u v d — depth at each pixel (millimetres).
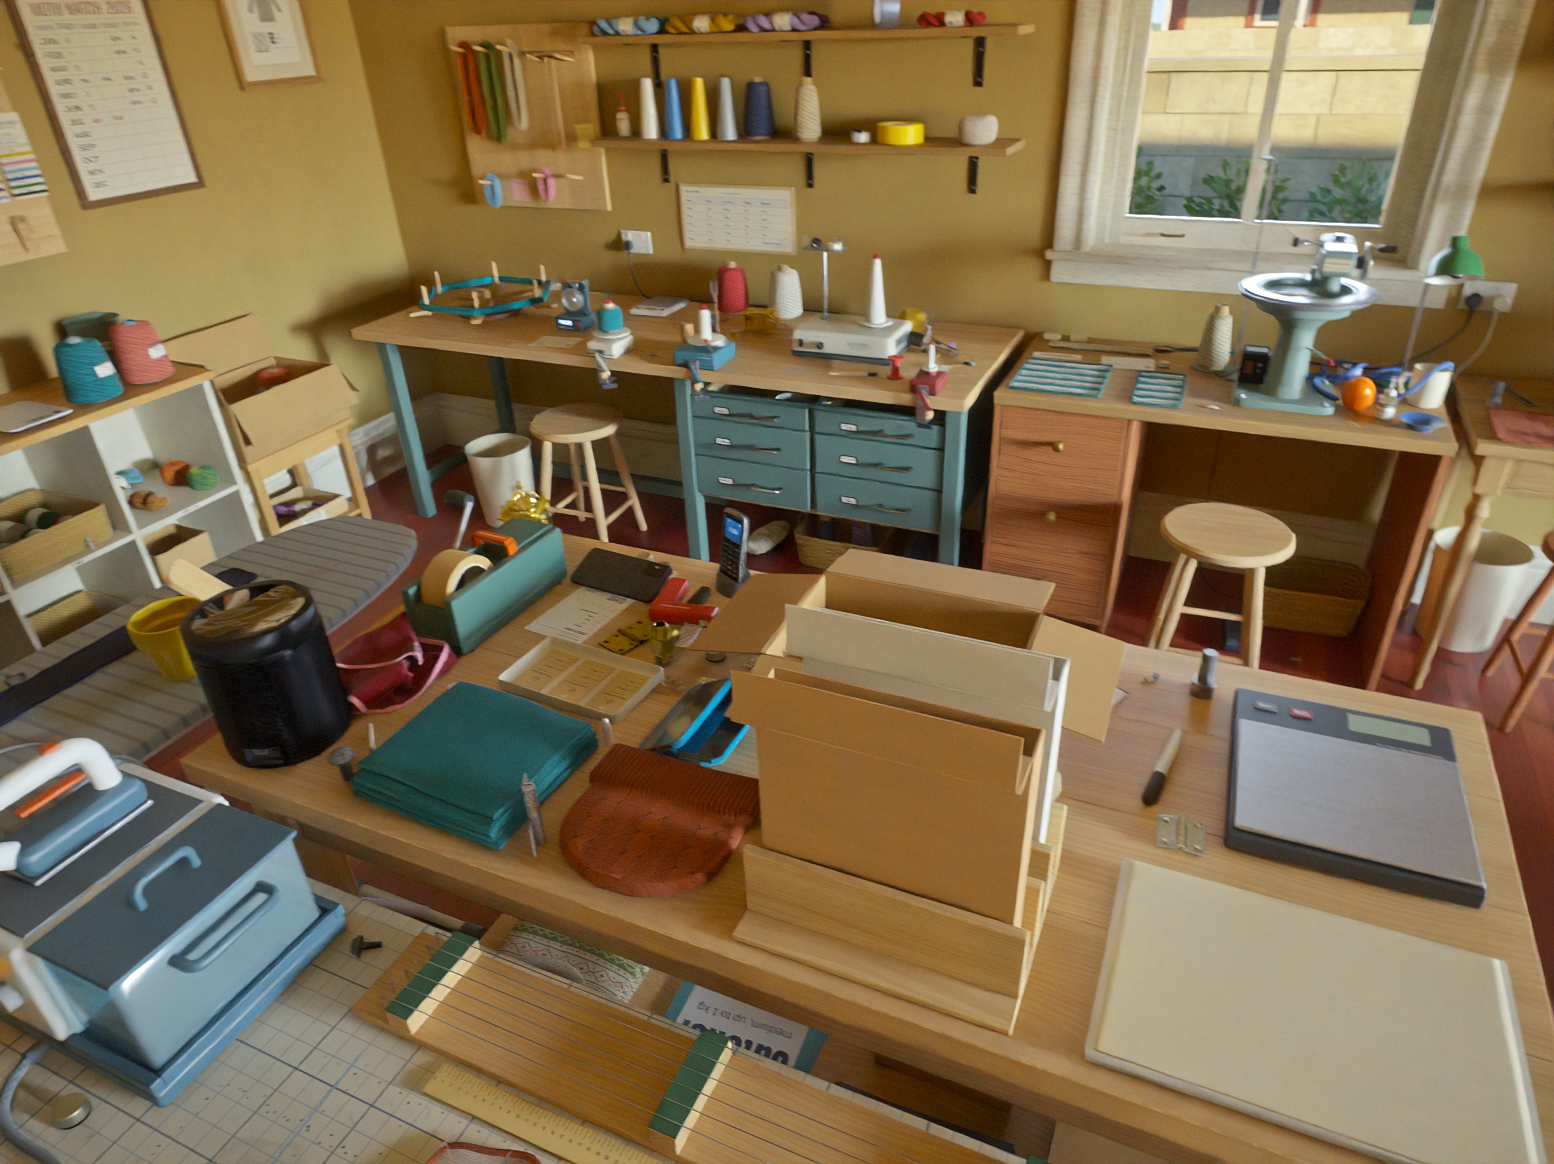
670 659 1404
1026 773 782
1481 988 906
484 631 1472
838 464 3028
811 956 967
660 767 1194
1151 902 1003
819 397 3207
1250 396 2597
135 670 1484
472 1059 990
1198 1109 831
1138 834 1101
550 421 3434
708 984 1111
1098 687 1201
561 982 1033
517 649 1461
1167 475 3287
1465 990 905
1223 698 1305
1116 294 3083
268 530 3386
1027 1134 1503
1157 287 3012
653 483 3722
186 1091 984
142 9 3037
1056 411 2721
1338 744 1165
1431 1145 786
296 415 3329
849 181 3256
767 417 3052
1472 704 2693
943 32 2753
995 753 753
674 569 1651
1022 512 2907
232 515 3273
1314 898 1017
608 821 1115
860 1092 1558
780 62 3165
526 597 1548
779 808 950
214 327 3394
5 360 2880
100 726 1369
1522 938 966
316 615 1232
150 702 1413
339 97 3740
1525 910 995
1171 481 3291
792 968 965
